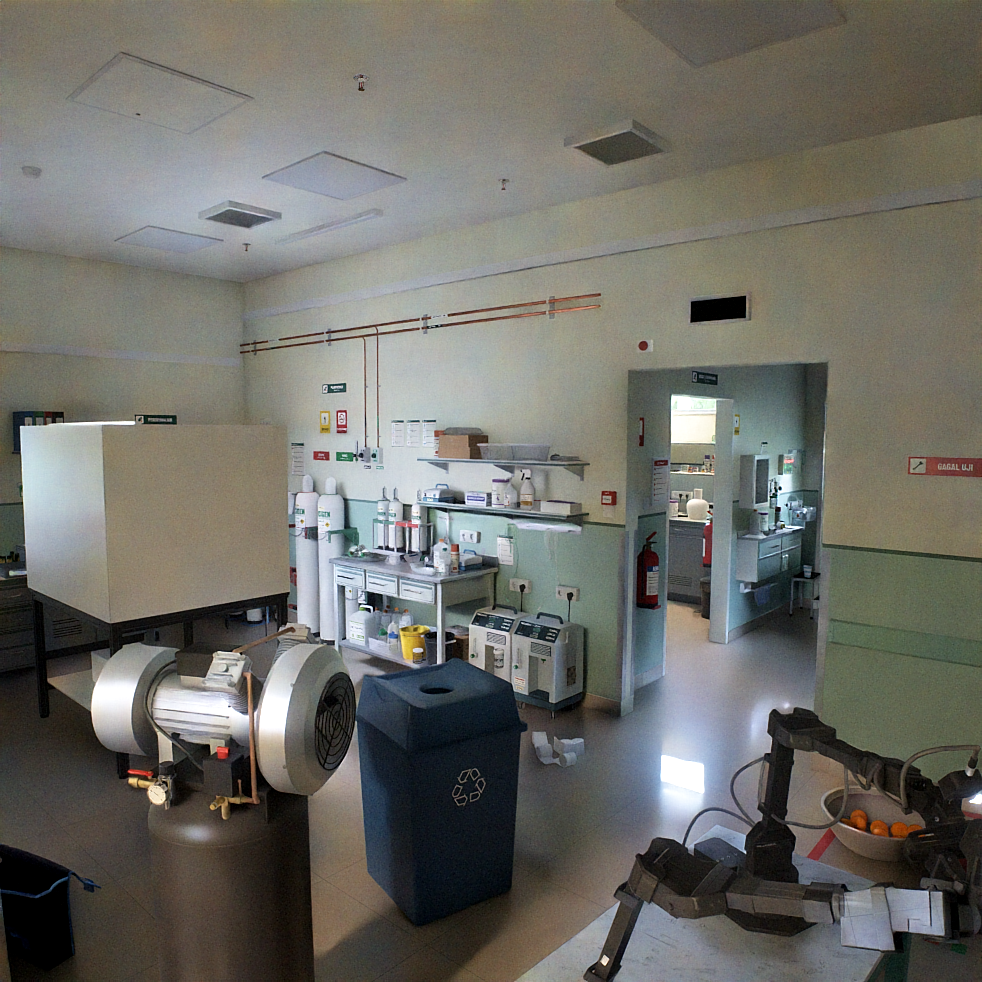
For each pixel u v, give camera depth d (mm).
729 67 2955
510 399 5230
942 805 1038
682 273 4329
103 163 4018
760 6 2482
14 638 5346
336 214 5083
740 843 1787
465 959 2522
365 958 2520
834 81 3041
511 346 5196
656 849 1013
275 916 1800
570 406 4902
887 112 3321
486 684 2913
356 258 6228
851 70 2938
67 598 4109
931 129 3429
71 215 4985
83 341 6279
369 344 6178
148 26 2627
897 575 3662
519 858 3159
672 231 4310
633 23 2641
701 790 3771
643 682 5372
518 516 5243
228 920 1739
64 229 5330
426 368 5756
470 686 2933
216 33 2695
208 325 7143
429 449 5784
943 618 3533
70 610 4133
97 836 3258
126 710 1800
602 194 4637
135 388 6647
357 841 3283
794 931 1438
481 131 3658
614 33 2714
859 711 3814
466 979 2424
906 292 3558
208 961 1740
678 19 2584
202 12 2549
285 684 1708
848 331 3749
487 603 5377
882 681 3732
